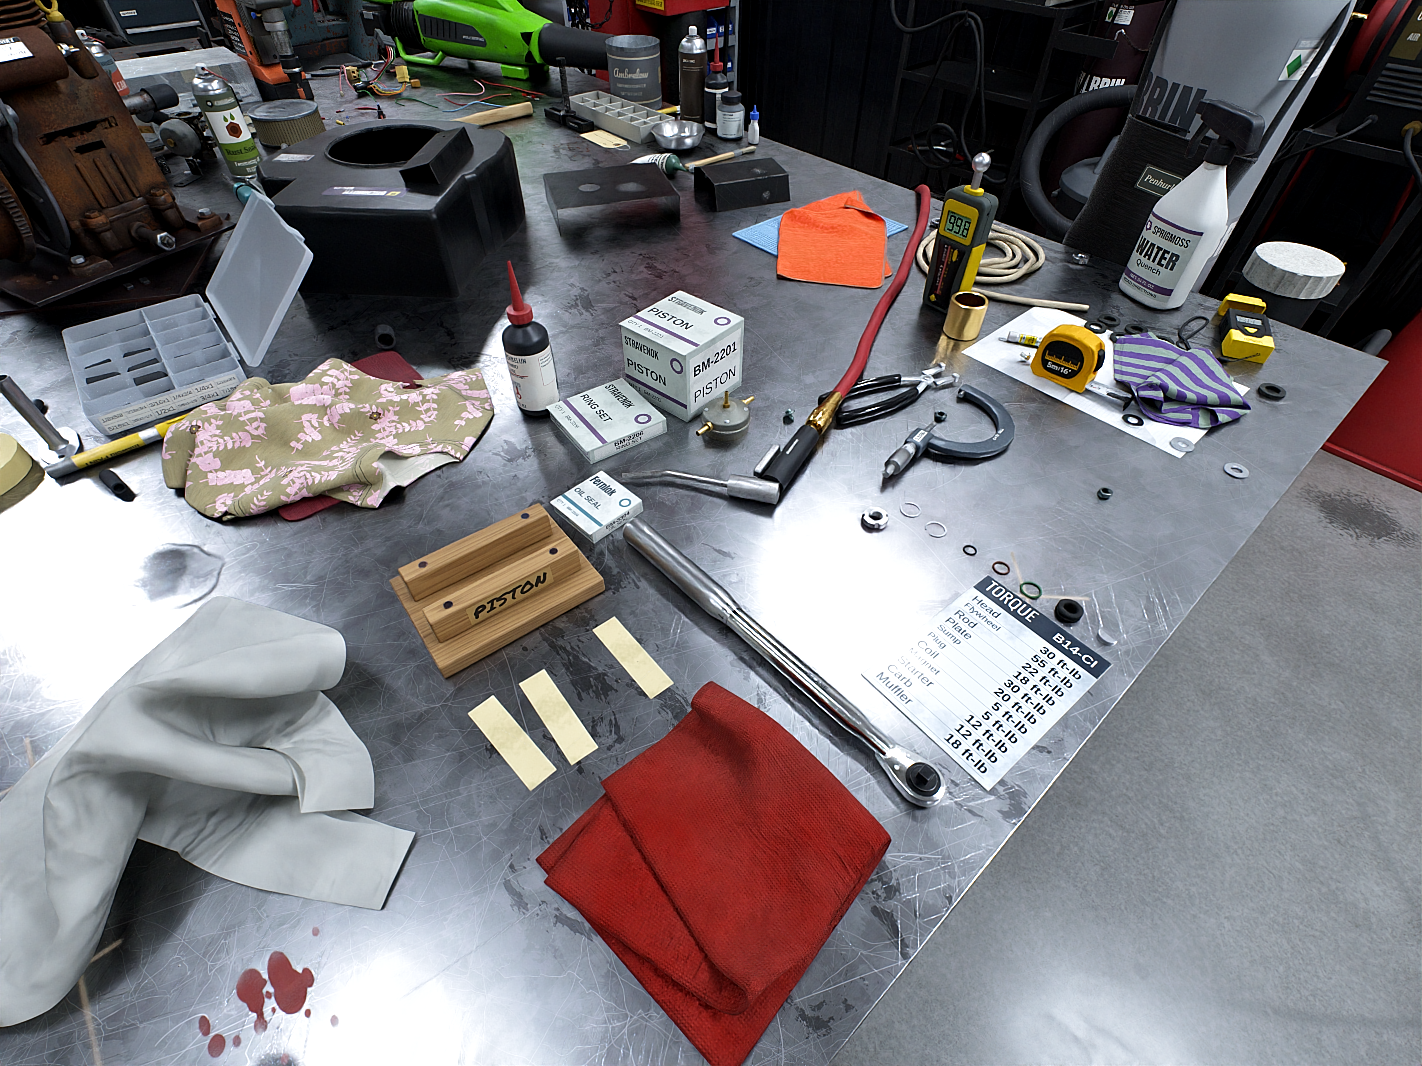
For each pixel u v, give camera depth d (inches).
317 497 28.73
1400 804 55.75
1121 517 28.35
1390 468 83.14
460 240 40.59
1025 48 111.04
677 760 20.30
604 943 17.58
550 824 19.63
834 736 21.55
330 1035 16.22
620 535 27.47
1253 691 62.86
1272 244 46.70
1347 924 49.69
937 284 39.18
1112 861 52.57
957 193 35.73
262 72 65.53
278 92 65.92
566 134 61.29
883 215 49.43
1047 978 47.26
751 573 26.14
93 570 26.03
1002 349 37.14
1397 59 65.88
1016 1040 44.86
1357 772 57.60
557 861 18.68
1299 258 45.24
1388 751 58.91
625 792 19.66
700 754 20.49
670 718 21.95
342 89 70.61
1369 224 88.11
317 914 18.00
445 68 76.56
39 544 26.93
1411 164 65.71
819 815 18.75
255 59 65.24
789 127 152.35
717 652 23.68
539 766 20.80
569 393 34.12
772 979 15.99
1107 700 22.49
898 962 17.33
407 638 23.99
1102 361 33.17
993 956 48.15
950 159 107.07
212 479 28.32
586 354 36.57
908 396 33.30
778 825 18.84
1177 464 30.69
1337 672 64.31
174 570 26.01
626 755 21.08
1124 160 42.57
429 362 35.95
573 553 24.47
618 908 17.69
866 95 135.70
